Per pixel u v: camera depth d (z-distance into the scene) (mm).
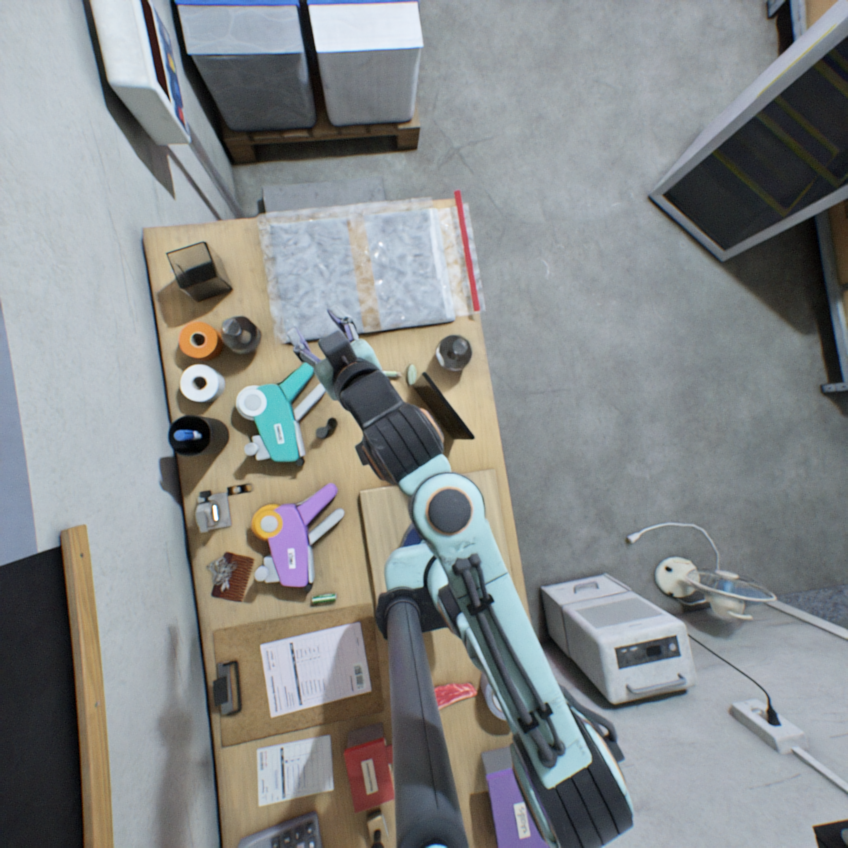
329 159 1771
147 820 646
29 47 667
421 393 857
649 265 1911
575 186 1888
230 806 828
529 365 1828
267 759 837
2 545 507
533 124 1879
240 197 1724
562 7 1915
